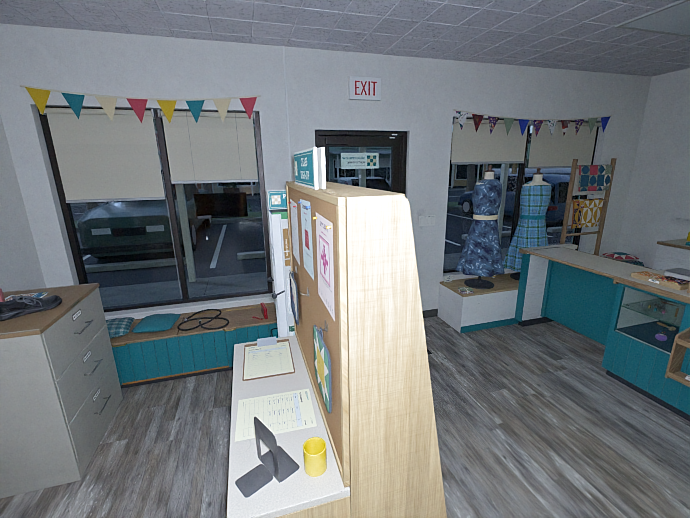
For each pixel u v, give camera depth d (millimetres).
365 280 805
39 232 2785
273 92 3026
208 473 2066
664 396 2512
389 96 3332
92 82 2642
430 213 3788
